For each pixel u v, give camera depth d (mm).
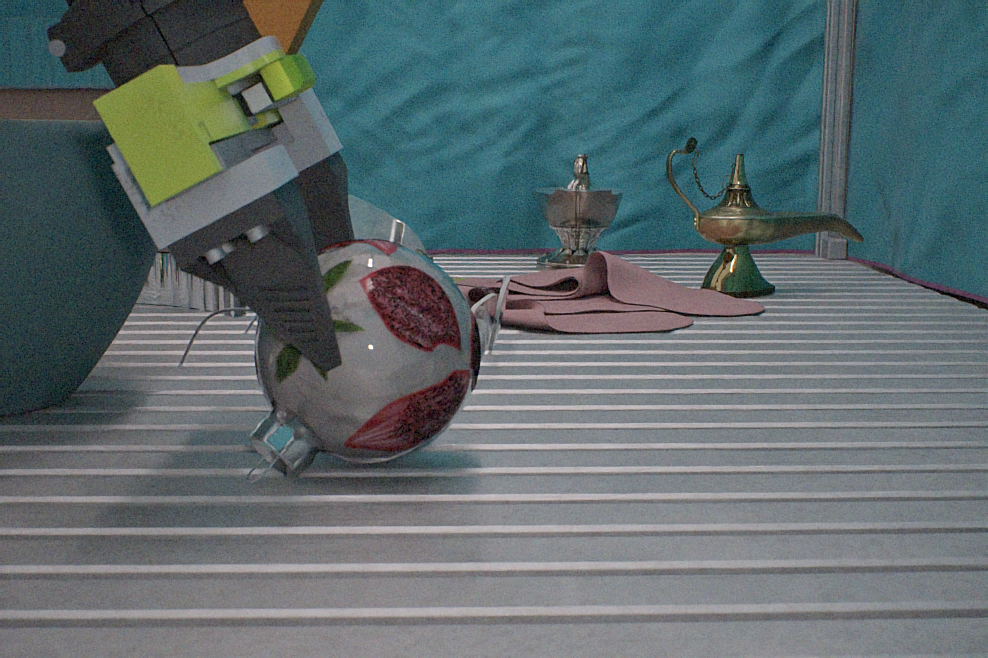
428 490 419
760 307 815
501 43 1115
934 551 362
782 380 599
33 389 509
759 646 296
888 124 1042
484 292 763
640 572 352
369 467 446
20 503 407
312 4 413
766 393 579
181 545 363
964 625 309
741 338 713
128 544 363
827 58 1112
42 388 513
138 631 302
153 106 336
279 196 364
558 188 1048
